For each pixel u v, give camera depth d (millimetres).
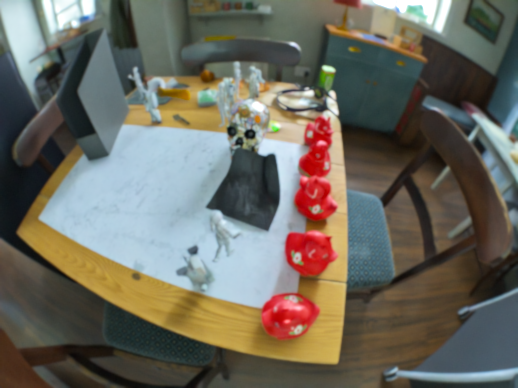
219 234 299
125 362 718
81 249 344
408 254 1132
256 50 799
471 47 1098
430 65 1422
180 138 554
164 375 714
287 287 332
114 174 471
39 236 344
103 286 306
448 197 1428
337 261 360
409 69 1295
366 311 940
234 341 276
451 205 1375
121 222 391
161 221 398
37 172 582
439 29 1147
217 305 310
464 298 896
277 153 524
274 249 373
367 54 1308
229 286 330
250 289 328
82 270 317
